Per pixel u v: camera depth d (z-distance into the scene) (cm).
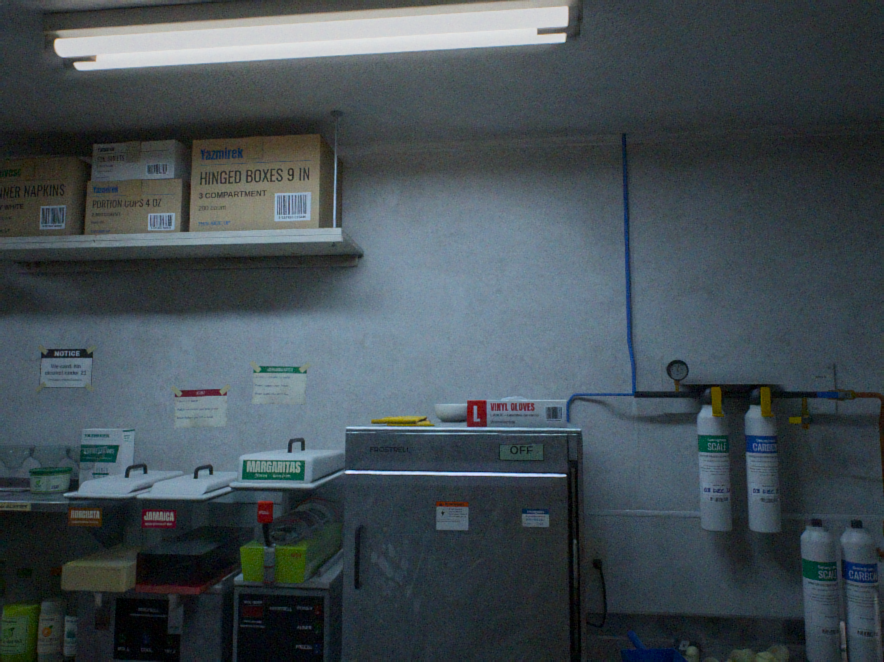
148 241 199.6
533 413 156.0
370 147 225.3
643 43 160.3
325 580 173.6
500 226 217.9
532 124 208.3
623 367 209.0
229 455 220.8
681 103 193.2
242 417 221.6
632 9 146.2
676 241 210.9
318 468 173.6
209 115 202.1
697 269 209.3
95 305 231.7
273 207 200.1
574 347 211.3
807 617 182.4
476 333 215.4
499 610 145.6
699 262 209.4
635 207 213.4
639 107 195.9
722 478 191.2
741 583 198.7
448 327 216.6
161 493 179.1
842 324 202.7
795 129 209.6
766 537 199.1
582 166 216.7
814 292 204.6
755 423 192.4
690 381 205.5
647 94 187.4
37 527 225.9
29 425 230.1
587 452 207.7
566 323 212.3
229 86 183.1
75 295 232.9
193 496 175.5
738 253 208.3
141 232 205.5
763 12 147.2
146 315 229.1
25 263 233.7
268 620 173.7
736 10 146.5
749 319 206.0
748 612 197.6
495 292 216.0
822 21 150.7
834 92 186.0
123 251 216.4
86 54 148.5
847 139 207.9
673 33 155.8
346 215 224.4
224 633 183.3
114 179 209.5
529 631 144.4
